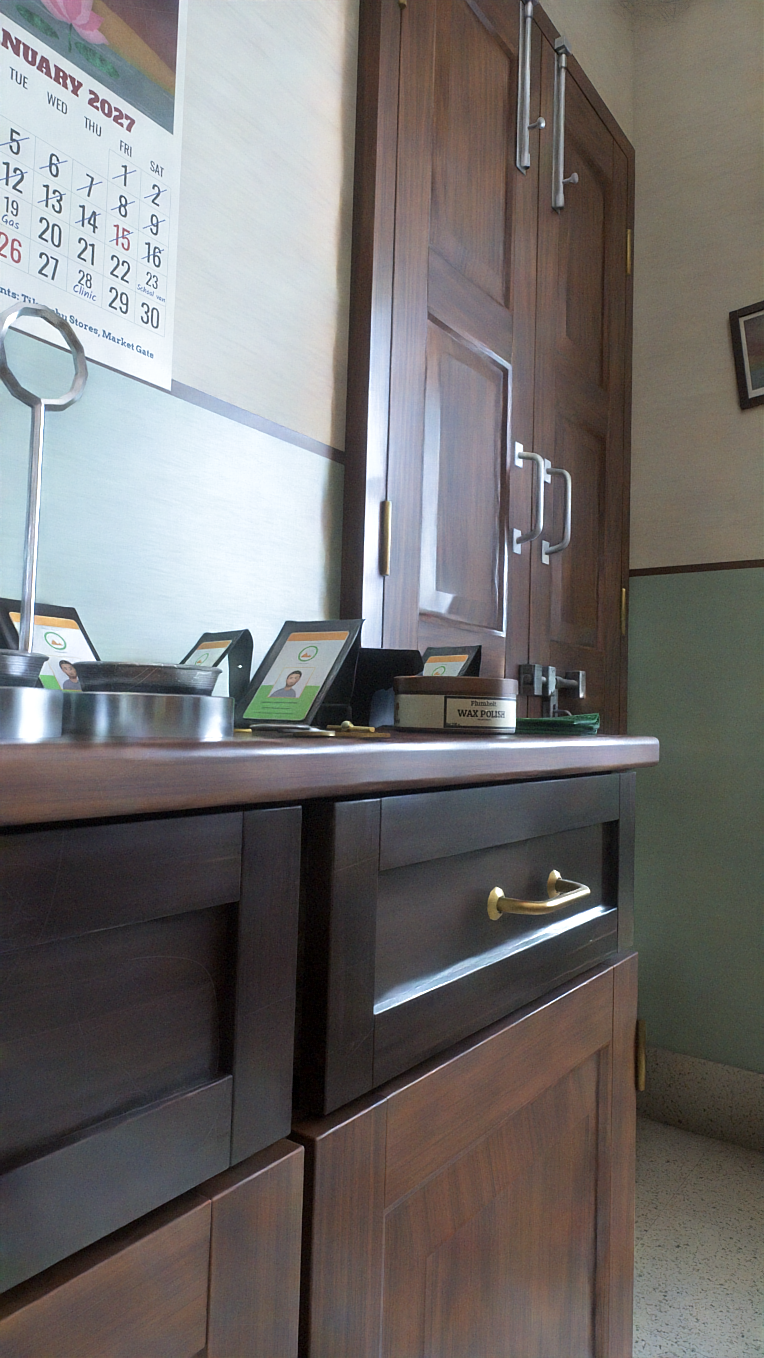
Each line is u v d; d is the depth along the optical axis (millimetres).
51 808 297
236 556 1014
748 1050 1816
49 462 818
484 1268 562
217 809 392
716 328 1945
